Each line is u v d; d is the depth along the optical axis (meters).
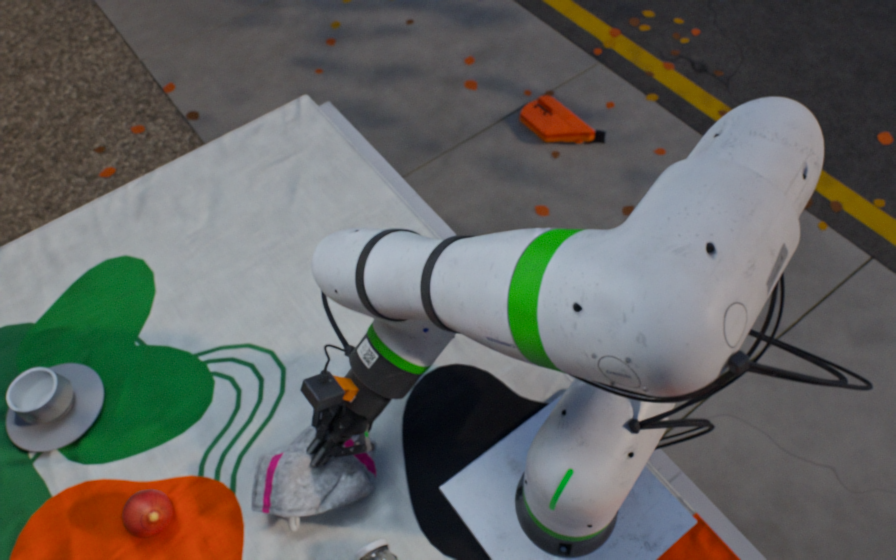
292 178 1.412
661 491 1.018
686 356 0.447
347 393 0.901
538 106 2.751
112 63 3.049
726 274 0.460
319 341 1.195
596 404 0.834
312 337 1.200
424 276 0.648
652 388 0.472
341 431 0.952
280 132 1.489
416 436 1.091
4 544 1.021
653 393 0.481
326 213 1.357
